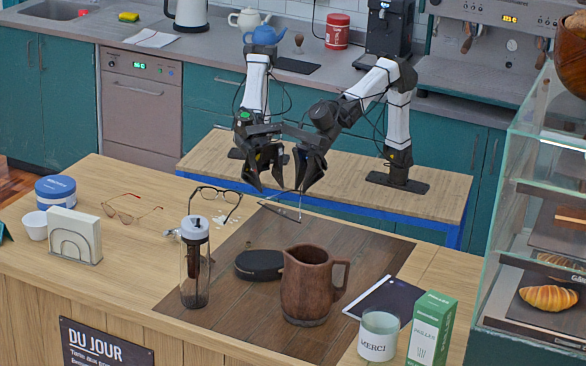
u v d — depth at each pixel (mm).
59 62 4201
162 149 4166
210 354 2087
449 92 3433
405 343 2022
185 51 3886
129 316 2095
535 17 3230
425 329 1836
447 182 2784
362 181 2756
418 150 3577
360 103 2390
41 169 4646
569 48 1718
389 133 2641
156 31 4077
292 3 4208
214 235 2421
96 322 2219
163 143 4149
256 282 2220
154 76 4015
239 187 2747
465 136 3463
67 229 2220
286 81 3687
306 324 2051
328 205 2675
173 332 2052
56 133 4396
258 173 2450
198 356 2108
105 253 2301
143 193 2617
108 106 4204
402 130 2619
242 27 4148
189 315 2074
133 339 2184
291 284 2014
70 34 4077
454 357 1981
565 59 1736
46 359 2379
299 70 3720
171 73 3963
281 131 2306
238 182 2742
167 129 4106
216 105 3910
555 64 1793
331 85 3604
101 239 2364
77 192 2598
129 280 2194
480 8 3306
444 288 2242
